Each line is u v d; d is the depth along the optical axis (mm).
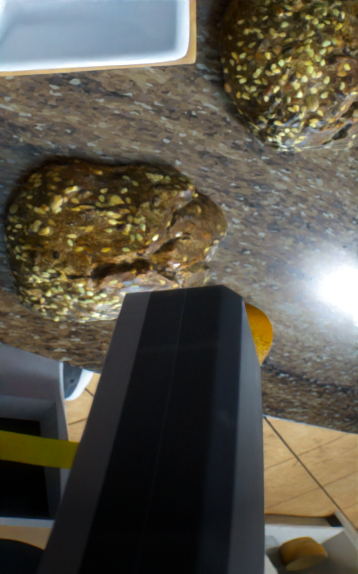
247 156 375
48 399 615
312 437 1760
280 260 405
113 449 52
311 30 319
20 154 346
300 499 1895
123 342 70
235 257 396
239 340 69
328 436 1776
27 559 465
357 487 1948
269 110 337
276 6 321
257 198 386
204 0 341
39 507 531
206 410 56
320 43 319
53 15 305
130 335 71
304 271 412
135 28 307
